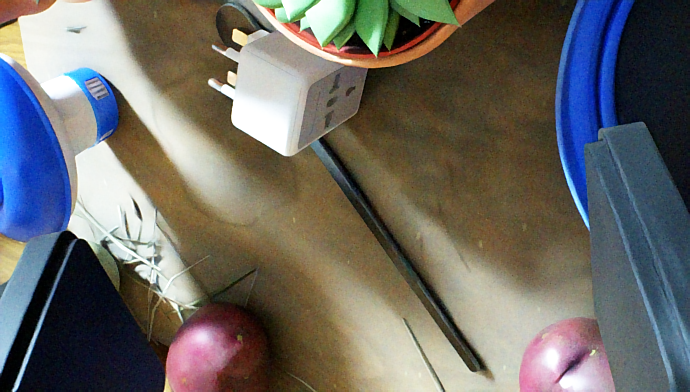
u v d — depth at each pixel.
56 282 0.089
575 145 0.285
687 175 0.283
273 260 0.459
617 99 0.287
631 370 0.078
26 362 0.079
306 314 0.465
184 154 0.461
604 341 0.097
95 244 0.543
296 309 0.468
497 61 0.315
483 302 0.380
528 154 0.327
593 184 0.085
